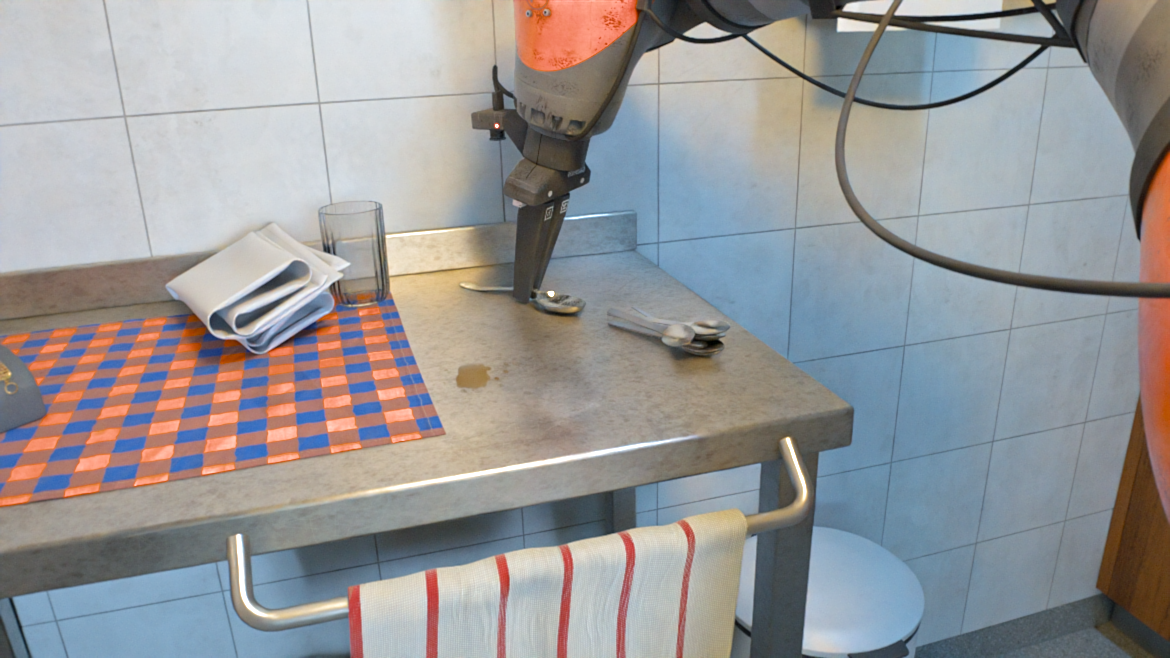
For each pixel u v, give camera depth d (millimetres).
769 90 1100
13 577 516
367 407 685
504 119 838
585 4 708
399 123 979
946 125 1195
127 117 893
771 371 735
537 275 906
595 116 769
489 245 1041
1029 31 1186
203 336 844
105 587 1053
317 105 946
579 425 650
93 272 918
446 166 1010
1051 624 1638
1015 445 1444
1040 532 1537
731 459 647
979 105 1201
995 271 313
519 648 588
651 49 812
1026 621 1610
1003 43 1180
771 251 1178
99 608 1060
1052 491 1511
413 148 992
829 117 1137
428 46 961
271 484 578
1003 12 568
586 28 721
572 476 611
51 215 901
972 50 1169
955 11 986
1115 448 1525
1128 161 1316
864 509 1386
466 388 717
